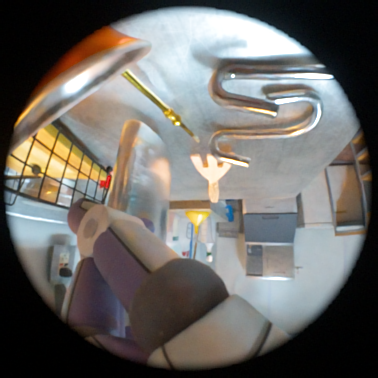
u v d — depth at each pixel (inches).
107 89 4.69
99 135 7.23
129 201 4.65
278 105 3.21
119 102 5.25
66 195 12.80
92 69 2.60
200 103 5.20
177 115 5.24
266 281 95.04
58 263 17.71
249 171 10.47
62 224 19.81
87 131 6.91
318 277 84.87
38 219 16.05
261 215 78.29
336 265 82.67
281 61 3.51
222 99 3.49
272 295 91.35
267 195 16.13
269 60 3.54
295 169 9.67
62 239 19.60
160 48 3.47
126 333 2.60
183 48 3.47
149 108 5.52
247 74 3.66
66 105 2.86
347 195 70.45
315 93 4.06
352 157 68.60
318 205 74.72
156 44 3.37
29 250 15.38
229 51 3.46
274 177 11.23
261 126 6.10
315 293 82.62
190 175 11.76
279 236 80.27
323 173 77.68
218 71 3.67
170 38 3.23
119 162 4.85
